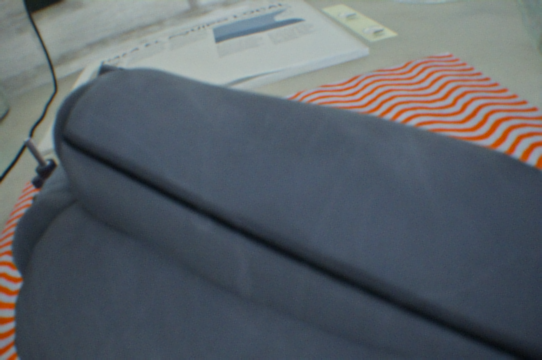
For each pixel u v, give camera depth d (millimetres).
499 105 276
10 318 222
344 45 402
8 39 629
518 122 254
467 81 312
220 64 430
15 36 629
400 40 410
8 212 327
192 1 668
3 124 530
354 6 541
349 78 361
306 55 403
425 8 478
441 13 453
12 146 449
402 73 346
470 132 259
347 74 371
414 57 370
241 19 569
